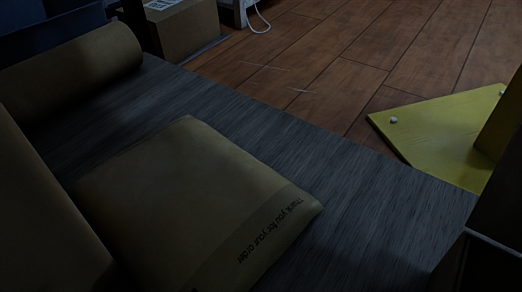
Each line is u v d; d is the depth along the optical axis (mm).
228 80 1003
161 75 665
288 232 352
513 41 1115
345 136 786
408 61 1043
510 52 1059
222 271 310
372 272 340
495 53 1058
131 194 381
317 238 372
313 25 1287
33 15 1016
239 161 415
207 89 618
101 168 420
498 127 657
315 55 1100
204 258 316
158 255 321
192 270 308
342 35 1208
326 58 1081
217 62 1092
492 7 1347
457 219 383
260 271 331
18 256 239
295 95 926
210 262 314
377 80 967
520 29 1182
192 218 348
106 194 386
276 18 1357
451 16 1296
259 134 513
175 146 437
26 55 716
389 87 936
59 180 457
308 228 382
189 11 1049
